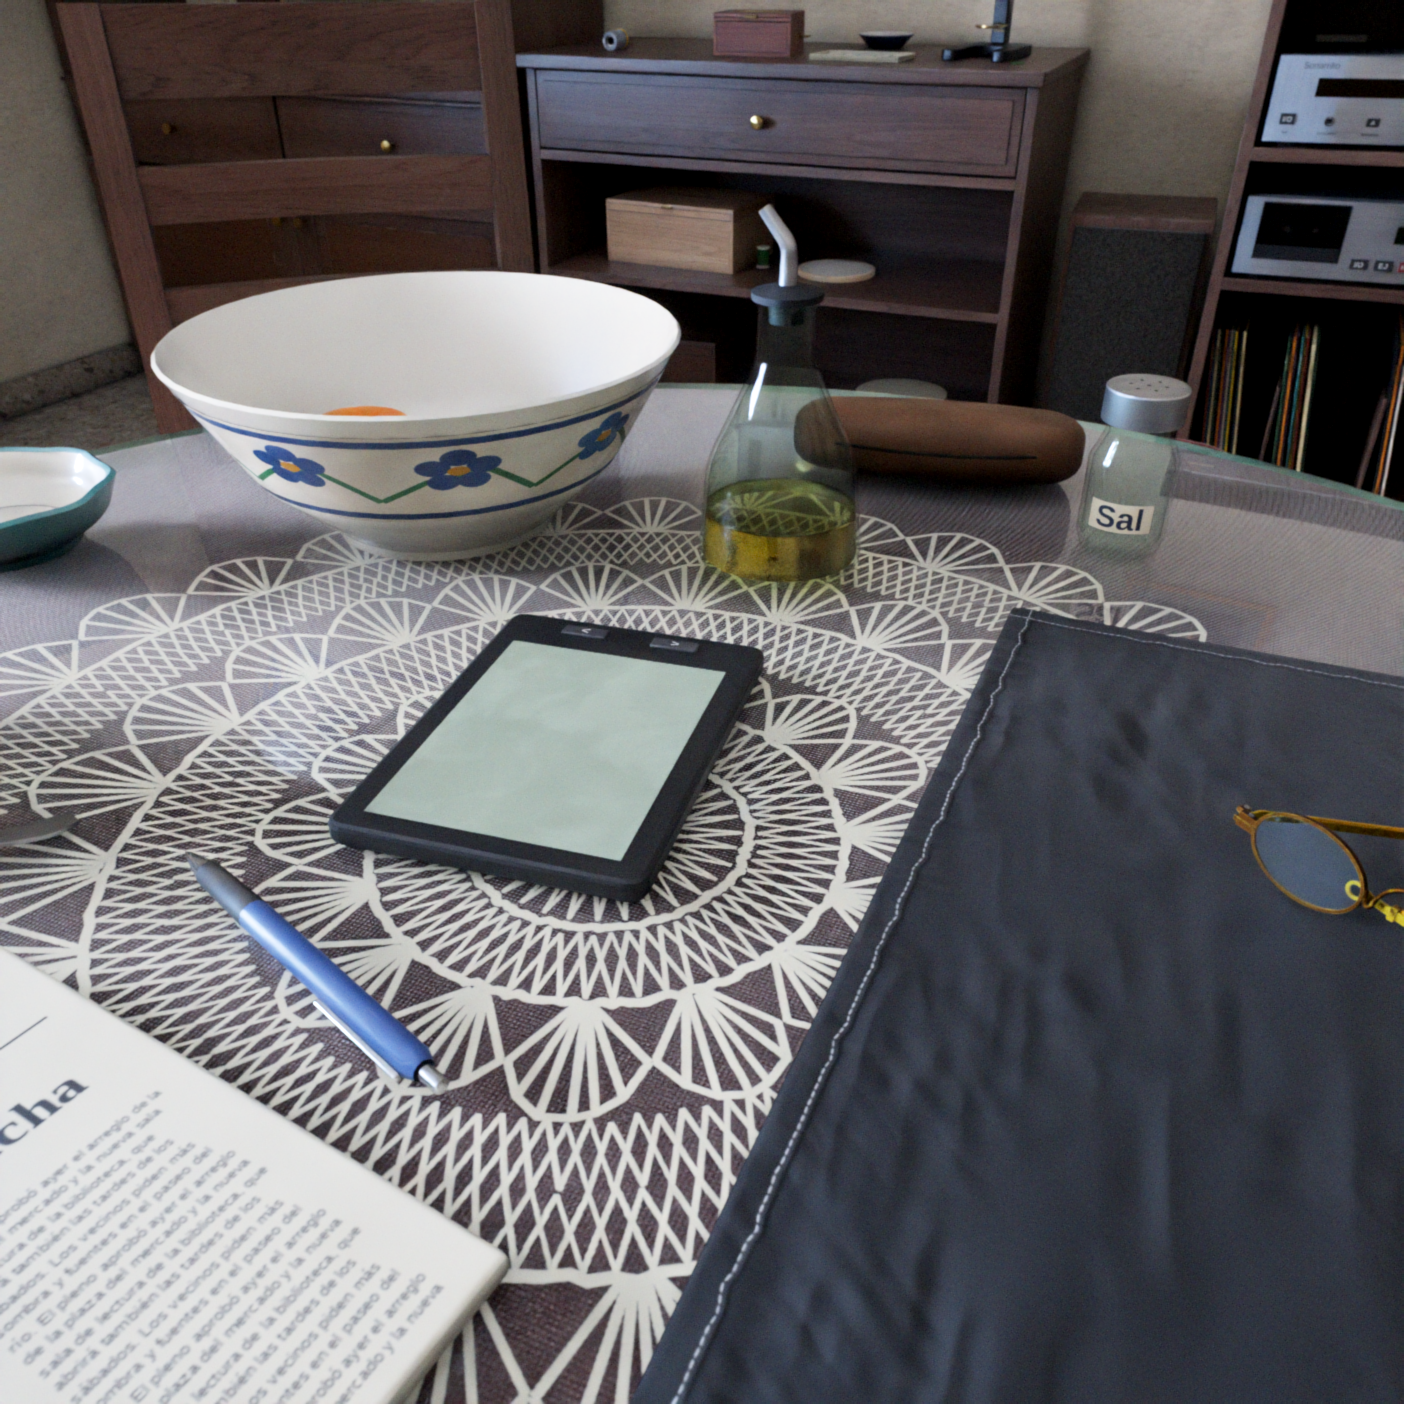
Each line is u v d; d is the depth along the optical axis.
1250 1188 0.304
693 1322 0.275
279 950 0.365
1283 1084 0.331
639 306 0.659
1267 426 2.272
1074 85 2.390
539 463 0.549
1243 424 2.546
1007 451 0.657
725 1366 0.267
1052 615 0.554
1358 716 0.483
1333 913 0.379
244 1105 0.318
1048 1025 0.348
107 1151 0.307
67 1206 0.294
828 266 2.584
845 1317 0.276
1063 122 2.369
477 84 1.243
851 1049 0.341
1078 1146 0.314
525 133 2.575
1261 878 0.401
